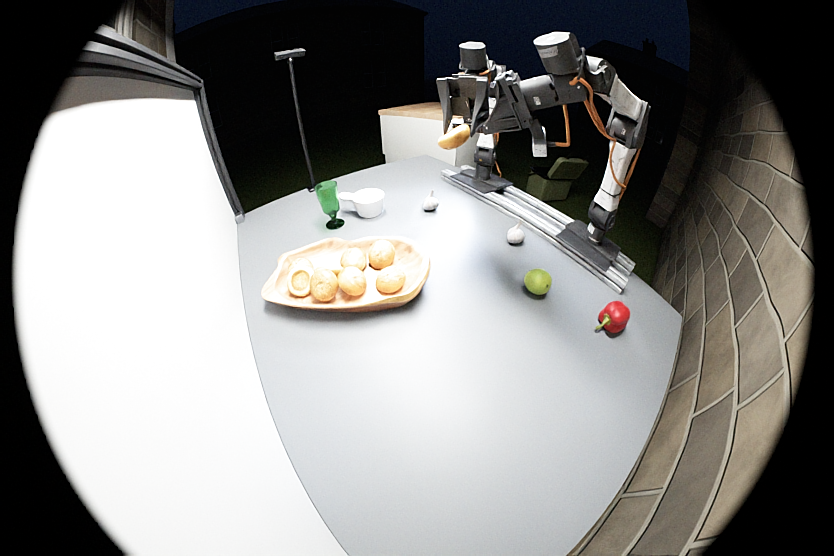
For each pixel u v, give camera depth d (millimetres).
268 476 215
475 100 387
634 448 266
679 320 459
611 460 267
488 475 298
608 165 454
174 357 175
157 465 68
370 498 275
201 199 455
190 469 102
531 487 271
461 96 412
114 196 113
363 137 4351
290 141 4843
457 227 767
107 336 79
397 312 539
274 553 100
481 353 463
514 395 396
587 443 306
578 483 255
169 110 264
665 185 1892
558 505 235
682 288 736
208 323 304
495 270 628
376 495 280
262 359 446
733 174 344
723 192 468
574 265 640
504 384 414
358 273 547
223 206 686
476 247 696
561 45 185
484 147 800
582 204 2412
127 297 123
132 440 59
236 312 468
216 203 599
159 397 119
